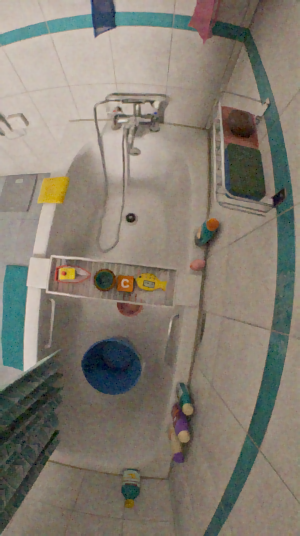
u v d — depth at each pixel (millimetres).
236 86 463
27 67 480
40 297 805
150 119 770
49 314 892
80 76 564
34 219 1360
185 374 784
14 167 1257
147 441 874
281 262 308
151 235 1213
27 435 511
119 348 1186
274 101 286
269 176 345
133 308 1196
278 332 297
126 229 1215
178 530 443
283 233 304
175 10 288
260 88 326
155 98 633
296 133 241
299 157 245
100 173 1060
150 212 1214
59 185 786
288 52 194
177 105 705
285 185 292
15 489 392
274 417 251
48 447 687
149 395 1129
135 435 973
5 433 453
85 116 806
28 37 350
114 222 1216
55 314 953
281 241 310
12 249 1351
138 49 445
